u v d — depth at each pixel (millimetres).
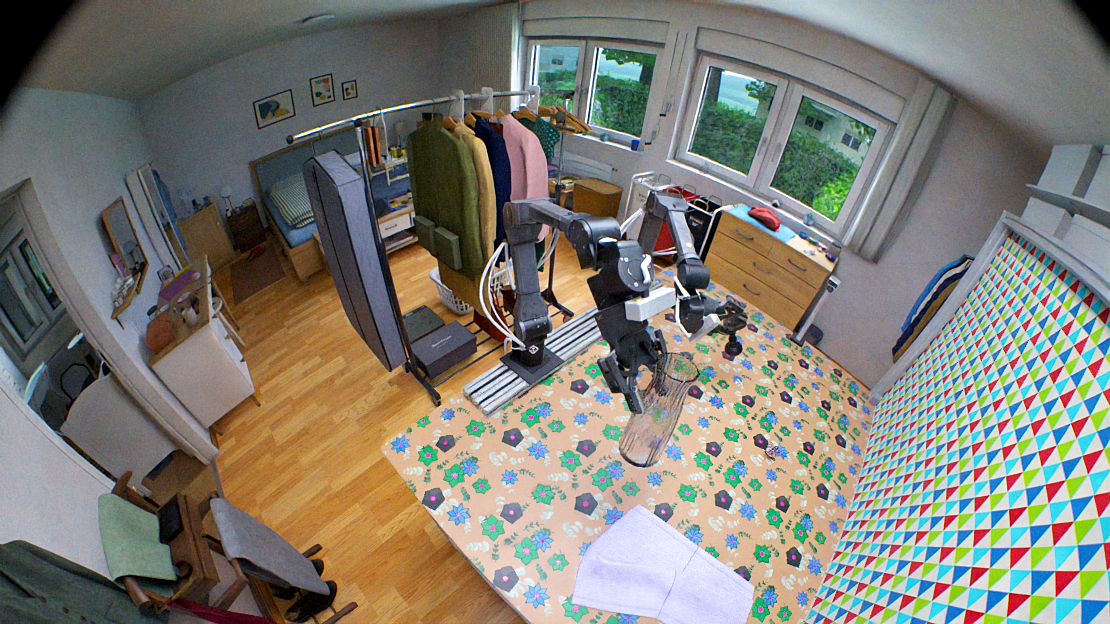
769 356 1175
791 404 1047
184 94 1249
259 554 830
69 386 1200
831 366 1201
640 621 645
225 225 2739
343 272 1199
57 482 254
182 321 1207
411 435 844
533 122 1335
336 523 1502
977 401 461
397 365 1446
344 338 2238
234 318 2123
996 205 970
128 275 853
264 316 2325
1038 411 259
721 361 1122
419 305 2502
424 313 2392
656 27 1784
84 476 380
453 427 872
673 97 2144
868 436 1007
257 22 870
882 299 2005
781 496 844
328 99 2697
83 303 514
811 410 1043
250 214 2745
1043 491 200
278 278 2647
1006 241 463
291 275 2687
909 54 714
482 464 821
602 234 485
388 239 2795
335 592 1250
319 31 1871
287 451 1679
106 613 249
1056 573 124
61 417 1174
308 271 2542
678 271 756
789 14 1072
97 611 224
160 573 459
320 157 836
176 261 1634
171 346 1101
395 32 2558
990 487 324
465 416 895
